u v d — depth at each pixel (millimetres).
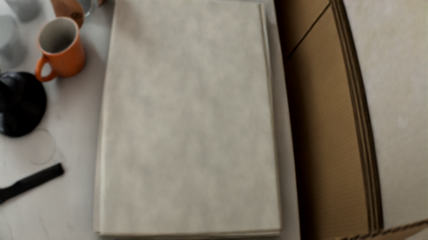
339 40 604
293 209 611
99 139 571
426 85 413
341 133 592
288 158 642
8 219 520
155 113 601
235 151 600
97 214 530
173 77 629
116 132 579
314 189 682
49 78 587
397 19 471
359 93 569
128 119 590
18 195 539
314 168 687
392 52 492
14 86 530
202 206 561
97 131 603
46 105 602
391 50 495
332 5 631
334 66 621
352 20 612
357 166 539
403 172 463
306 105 732
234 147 602
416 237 414
